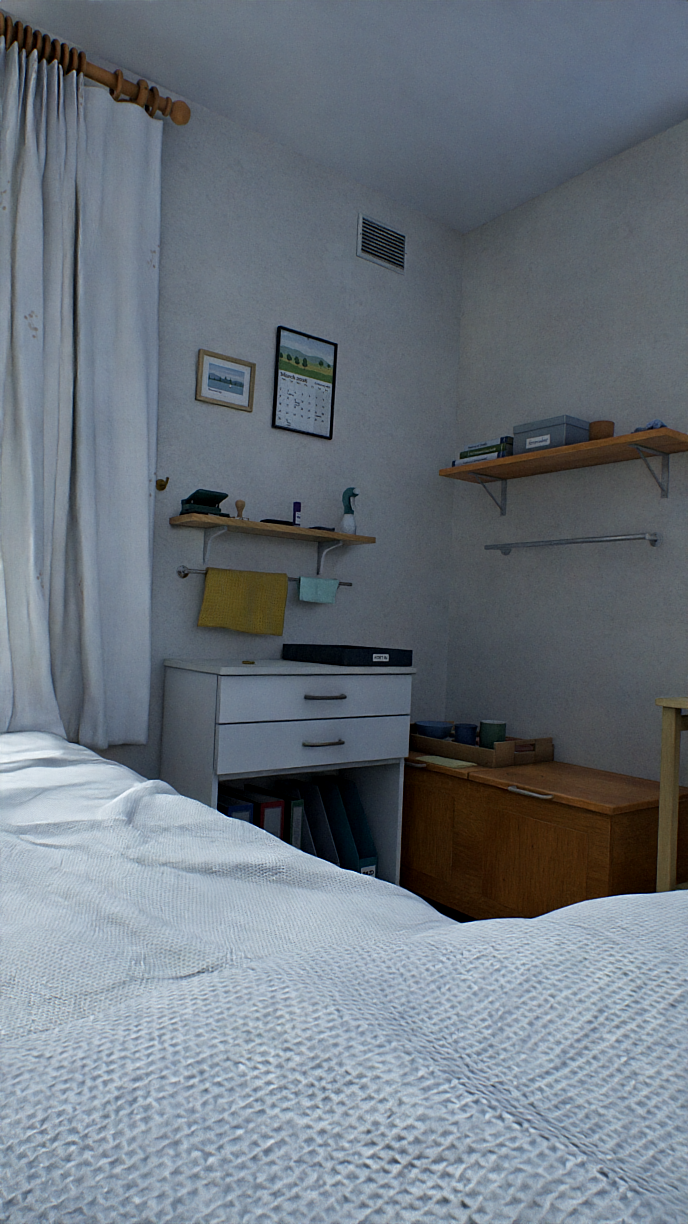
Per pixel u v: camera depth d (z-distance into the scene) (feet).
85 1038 0.780
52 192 6.308
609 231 8.080
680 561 7.301
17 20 6.518
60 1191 0.566
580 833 6.386
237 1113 0.649
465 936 1.097
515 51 6.671
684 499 7.297
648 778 7.459
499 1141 0.601
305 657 7.734
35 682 6.034
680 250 7.442
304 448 8.333
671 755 5.876
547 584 8.505
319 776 8.224
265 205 8.006
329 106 7.482
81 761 4.678
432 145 8.019
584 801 6.331
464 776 7.388
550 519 8.513
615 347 7.961
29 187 6.060
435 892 7.678
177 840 3.141
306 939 2.193
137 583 6.779
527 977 0.914
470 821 7.354
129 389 6.739
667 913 1.312
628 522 7.753
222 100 7.461
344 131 7.852
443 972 0.941
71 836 3.107
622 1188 0.550
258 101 7.454
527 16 6.287
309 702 7.003
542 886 6.661
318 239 8.415
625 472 7.805
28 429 5.971
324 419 8.454
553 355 8.581
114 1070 0.706
